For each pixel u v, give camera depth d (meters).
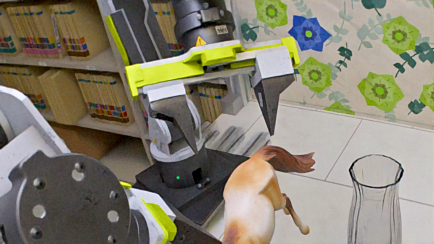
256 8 0.967
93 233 0.235
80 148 2.216
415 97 0.949
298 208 0.854
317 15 0.920
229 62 0.496
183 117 0.484
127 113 1.919
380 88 0.972
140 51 0.711
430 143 0.951
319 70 1.008
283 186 0.901
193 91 1.677
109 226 0.242
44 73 1.911
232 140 0.978
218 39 0.482
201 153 0.831
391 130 0.995
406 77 0.928
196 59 0.490
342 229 0.807
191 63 0.492
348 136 0.994
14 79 2.082
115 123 1.967
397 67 0.922
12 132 0.268
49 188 0.220
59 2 1.664
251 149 0.944
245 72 0.517
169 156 0.797
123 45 0.700
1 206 0.227
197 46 0.473
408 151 0.939
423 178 0.877
